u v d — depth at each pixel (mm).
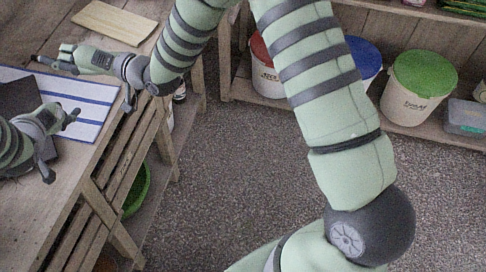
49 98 988
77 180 864
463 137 1893
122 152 1200
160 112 1360
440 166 1894
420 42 2003
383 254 468
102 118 957
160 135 1469
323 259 516
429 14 1605
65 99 988
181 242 1641
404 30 1968
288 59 468
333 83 453
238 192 1781
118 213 1187
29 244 780
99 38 1122
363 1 1635
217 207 1736
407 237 469
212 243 1643
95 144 919
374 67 1761
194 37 635
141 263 1532
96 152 916
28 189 848
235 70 2213
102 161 1112
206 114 2029
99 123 948
